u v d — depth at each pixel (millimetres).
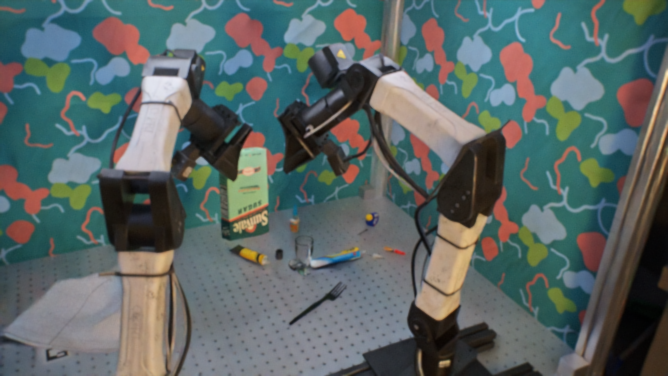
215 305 1261
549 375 1111
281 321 1220
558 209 1151
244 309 1252
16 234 1353
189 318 873
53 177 1335
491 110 1279
